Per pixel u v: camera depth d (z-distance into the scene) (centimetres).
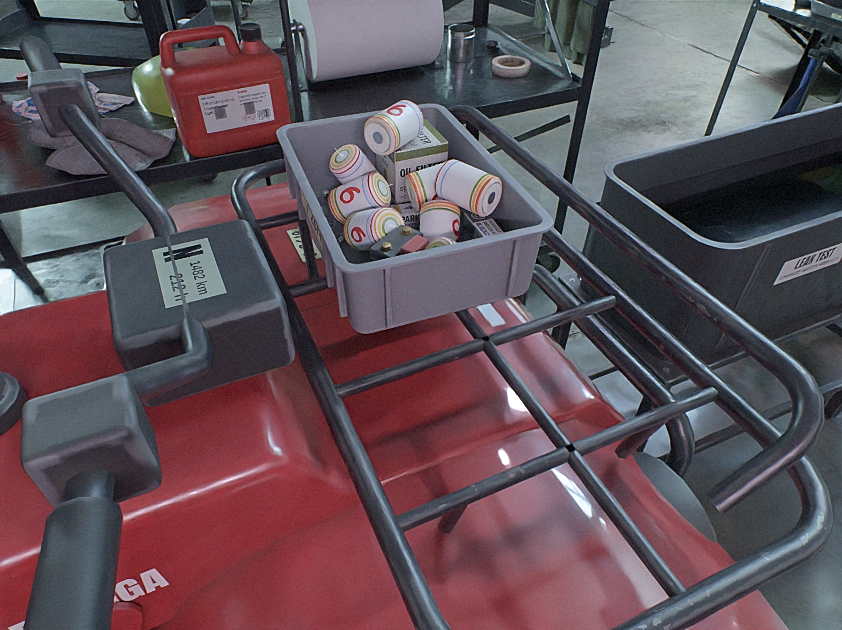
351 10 152.3
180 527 50.8
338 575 55.7
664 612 43.7
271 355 54.6
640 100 328.4
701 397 59.0
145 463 30.8
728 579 45.5
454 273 63.1
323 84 169.4
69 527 26.6
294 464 53.3
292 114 154.8
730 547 140.6
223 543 54.9
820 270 110.5
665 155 117.2
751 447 161.2
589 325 88.6
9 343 61.3
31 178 129.4
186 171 134.1
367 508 50.1
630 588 55.1
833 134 136.7
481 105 159.9
